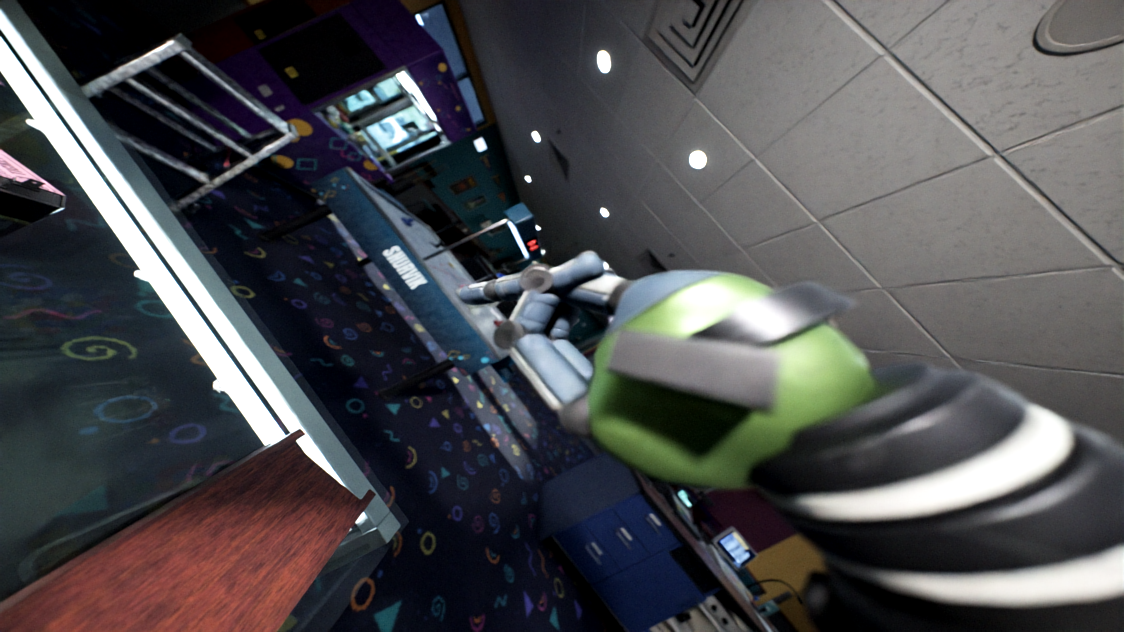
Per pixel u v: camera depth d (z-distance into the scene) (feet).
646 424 0.227
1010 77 2.569
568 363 0.333
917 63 2.930
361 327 6.158
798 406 0.180
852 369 0.186
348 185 5.263
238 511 0.570
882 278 4.699
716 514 18.925
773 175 5.019
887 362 5.759
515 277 0.463
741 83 4.401
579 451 13.903
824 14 3.217
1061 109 2.480
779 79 3.973
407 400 5.710
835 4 3.114
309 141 6.892
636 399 0.233
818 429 0.172
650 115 6.356
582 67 7.082
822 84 3.642
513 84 10.891
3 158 0.722
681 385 0.167
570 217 16.969
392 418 5.015
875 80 3.247
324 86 6.285
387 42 6.341
